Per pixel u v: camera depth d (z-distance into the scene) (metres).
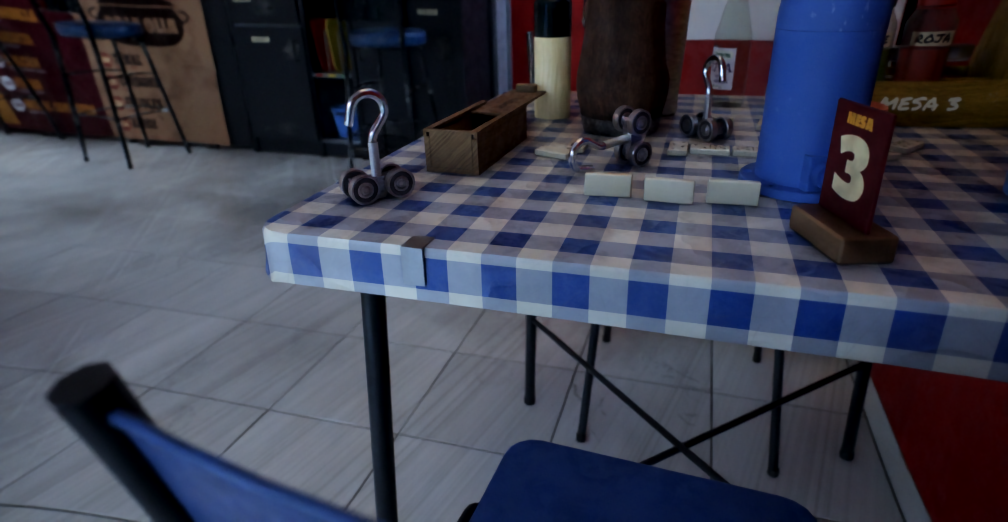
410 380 1.581
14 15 3.829
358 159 3.581
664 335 1.765
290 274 0.554
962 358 0.420
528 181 0.673
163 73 3.707
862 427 1.400
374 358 0.646
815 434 1.379
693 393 1.518
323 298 2.001
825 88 0.563
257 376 1.610
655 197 0.602
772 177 0.619
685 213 0.573
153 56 3.679
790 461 1.303
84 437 0.208
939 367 0.426
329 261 0.536
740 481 1.253
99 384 0.204
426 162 0.709
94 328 1.851
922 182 0.648
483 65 3.545
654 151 0.783
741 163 0.725
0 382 1.624
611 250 0.497
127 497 1.245
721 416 1.438
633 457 1.318
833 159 0.500
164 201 2.920
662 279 0.458
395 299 1.987
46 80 3.958
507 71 3.920
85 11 3.689
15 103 4.099
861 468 1.284
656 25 0.806
